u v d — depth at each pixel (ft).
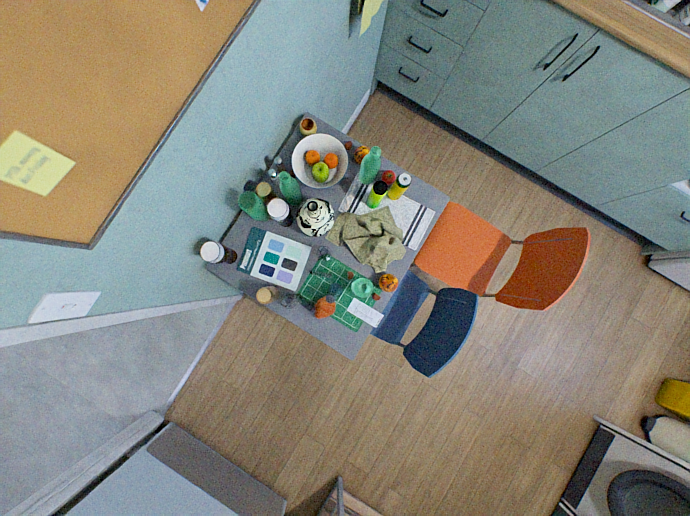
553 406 5.411
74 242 1.567
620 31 2.823
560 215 5.661
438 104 5.048
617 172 4.285
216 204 2.785
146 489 3.995
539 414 5.401
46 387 5.445
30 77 1.037
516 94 4.070
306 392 5.433
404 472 5.332
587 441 5.367
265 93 2.489
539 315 5.528
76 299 1.823
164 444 4.827
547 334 5.503
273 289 2.910
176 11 1.377
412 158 5.743
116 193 1.643
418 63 4.518
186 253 2.788
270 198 2.922
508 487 5.312
